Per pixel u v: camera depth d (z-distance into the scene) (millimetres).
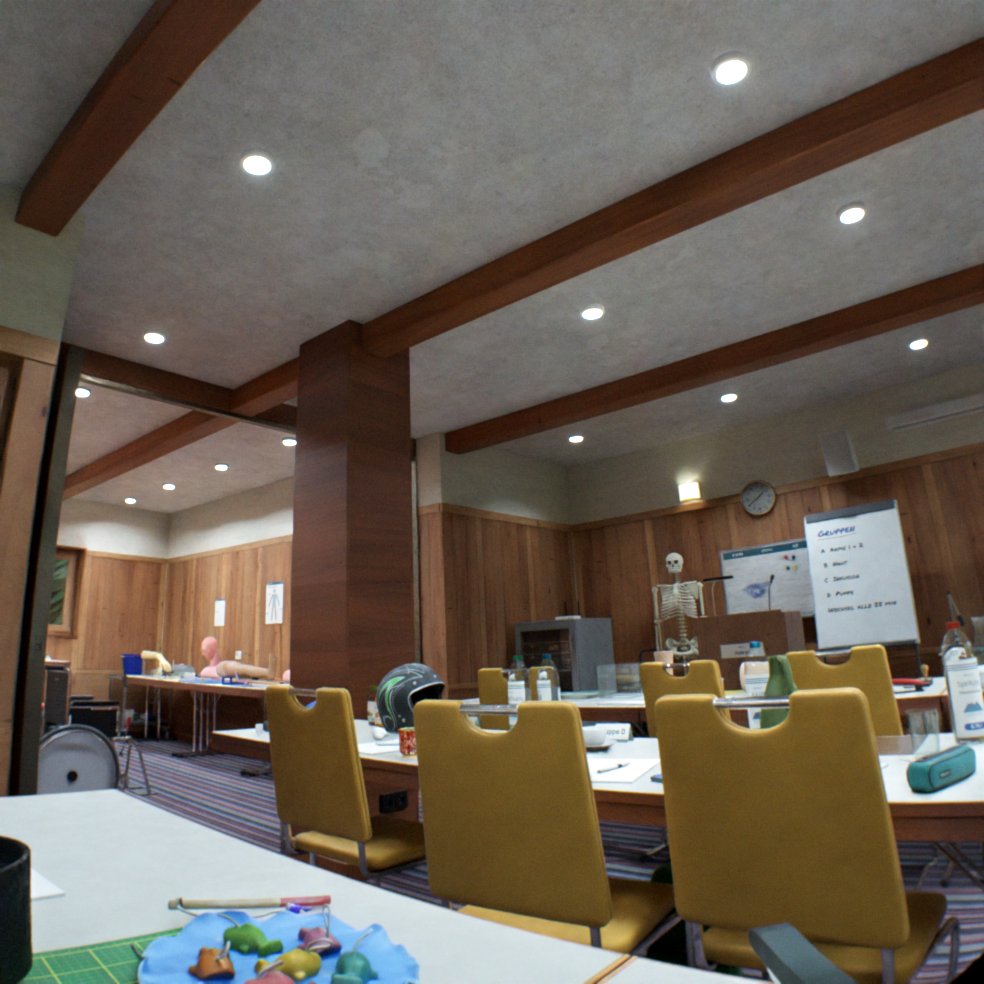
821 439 5161
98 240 2955
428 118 2359
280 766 2048
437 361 4396
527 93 2255
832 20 1924
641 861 2912
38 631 2957
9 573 2204
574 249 2937
